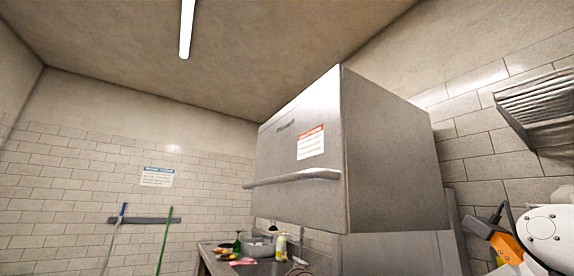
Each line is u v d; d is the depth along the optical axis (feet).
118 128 6.905
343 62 5.471
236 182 8.632
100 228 6.082
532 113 1.981
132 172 6.819
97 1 4.141
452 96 2.997
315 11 4.105
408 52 3.790
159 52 5.495
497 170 2.418
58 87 6.343
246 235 8.108
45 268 5.346
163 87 7.217
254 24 4.479
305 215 2.012
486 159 2.525
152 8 4.230
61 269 5.487
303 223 2.014
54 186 5.788
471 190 2.592
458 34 3.094
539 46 2.318
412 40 3.767
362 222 1.660
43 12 4.461
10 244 5.141
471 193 2.586
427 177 2.444
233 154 8.861
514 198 2.254
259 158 3.508
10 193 5.337
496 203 2.370
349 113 1.923
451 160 2.848
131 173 6.798
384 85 4.124
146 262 6.454
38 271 5.273
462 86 2.910
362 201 1.721
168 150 7.552
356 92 2.071
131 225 6.477
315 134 2.138
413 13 3.863
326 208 1.764
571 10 2.164
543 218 0.695
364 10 4.030
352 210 1.632
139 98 7.457
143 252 6.474
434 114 3.168
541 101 1.791
